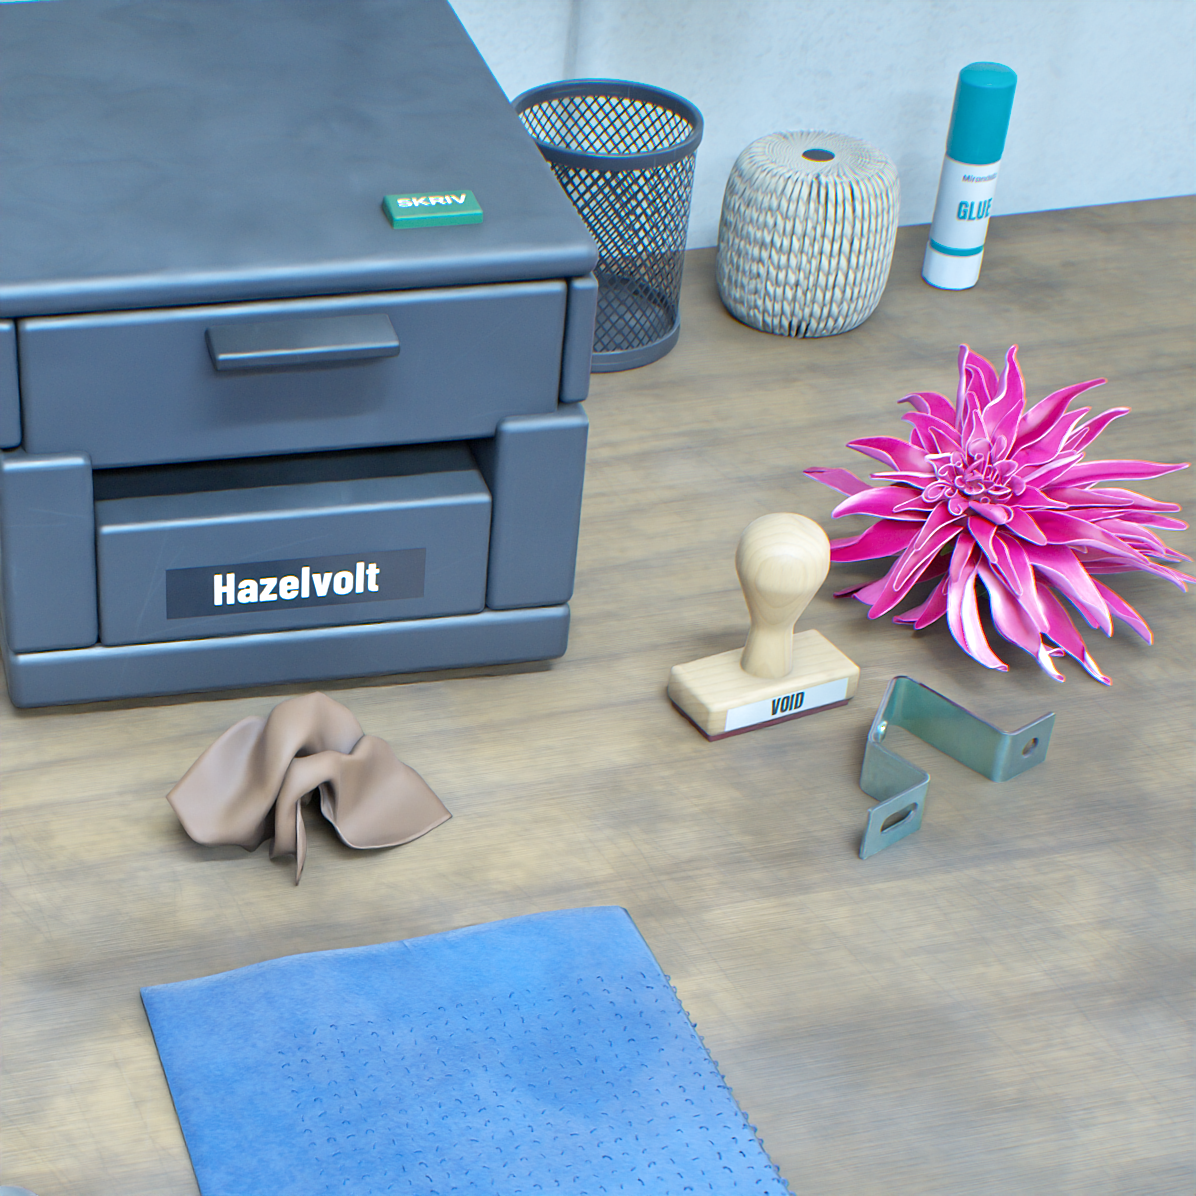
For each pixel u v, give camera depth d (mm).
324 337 842
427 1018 801
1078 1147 769
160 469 912
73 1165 760
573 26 1166
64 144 909
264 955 833
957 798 900
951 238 1186
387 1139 760
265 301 848
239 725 860
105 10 1005
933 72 1223
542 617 936
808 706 931
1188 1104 783
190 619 911
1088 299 1195
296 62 966
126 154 903
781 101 1213
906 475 946
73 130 919
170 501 896
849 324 1160
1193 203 1276
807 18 1190
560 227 861
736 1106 777
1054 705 944
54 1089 784
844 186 1120
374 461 917
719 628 981
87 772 908
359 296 852
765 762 916
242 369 859
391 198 868
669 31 1177
